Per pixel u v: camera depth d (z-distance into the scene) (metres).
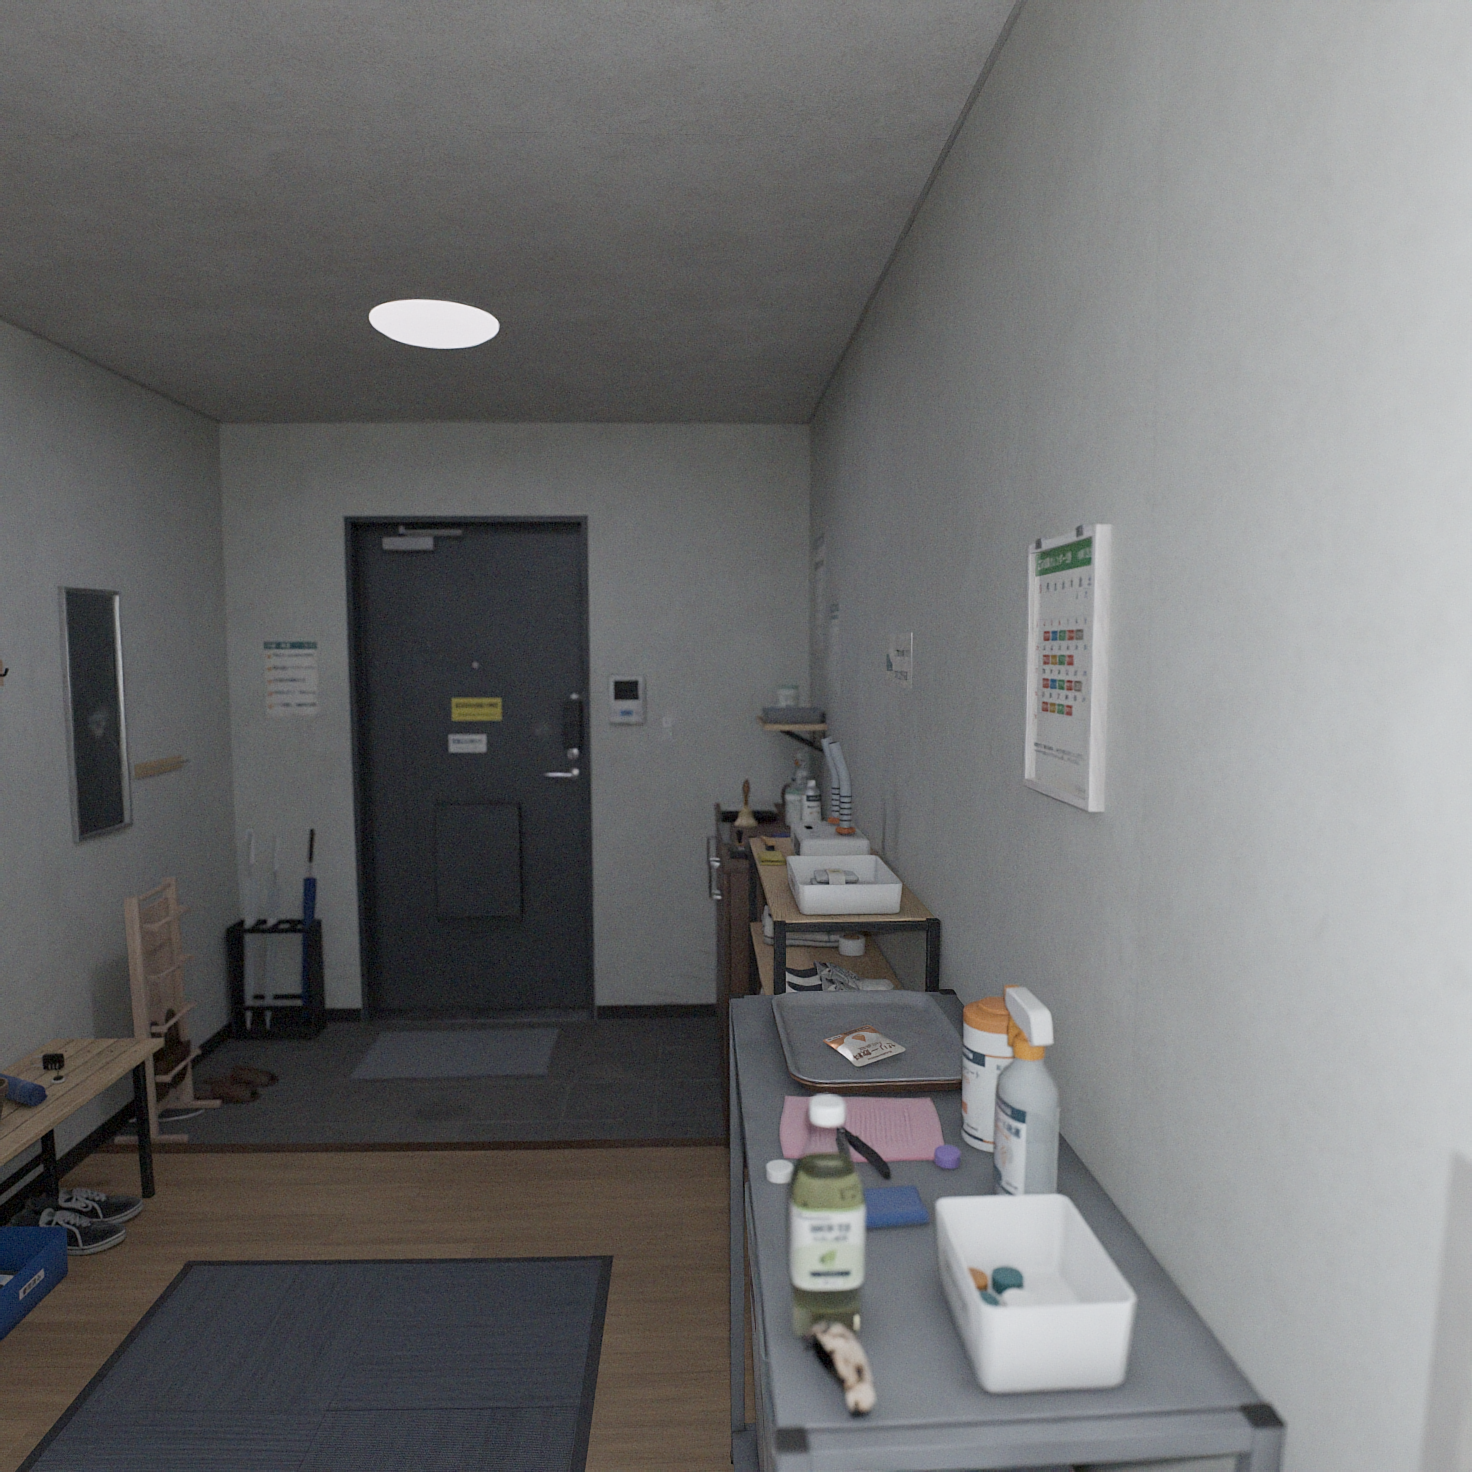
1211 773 0.901
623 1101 3.408
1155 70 0.985
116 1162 2.962
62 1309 2.278
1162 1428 0.776
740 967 2.904
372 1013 4.187
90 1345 2.158
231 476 3.919
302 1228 2.632
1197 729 0.926
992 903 1.577
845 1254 0.868
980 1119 1.220
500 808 4.141
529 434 3.955
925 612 2.025
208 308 2.610
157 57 1.486
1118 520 1.096
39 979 2.793
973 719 1.681
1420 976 0.635
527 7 1.389
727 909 2.888
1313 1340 0.742
